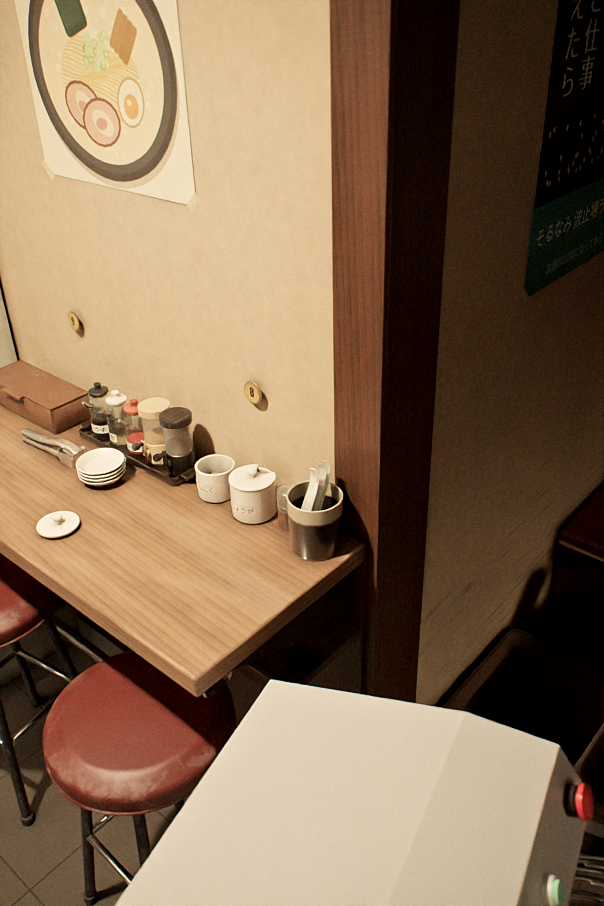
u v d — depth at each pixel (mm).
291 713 1066
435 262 1182
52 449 1611
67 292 1671
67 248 1601
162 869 902
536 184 1370
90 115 1378
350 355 1195
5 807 1908
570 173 1457
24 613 1646
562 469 1977
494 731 936
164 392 1587
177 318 1458
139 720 1388
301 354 1282
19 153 1573
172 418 1476
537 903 805
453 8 1015
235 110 1160
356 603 1422
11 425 1727
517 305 1473
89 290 1612
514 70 1198
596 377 1945
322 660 1380
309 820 893
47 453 1625
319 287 1196
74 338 1730
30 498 1490
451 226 1206
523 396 1636
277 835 890
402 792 884
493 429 1574
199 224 1313
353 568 1349
